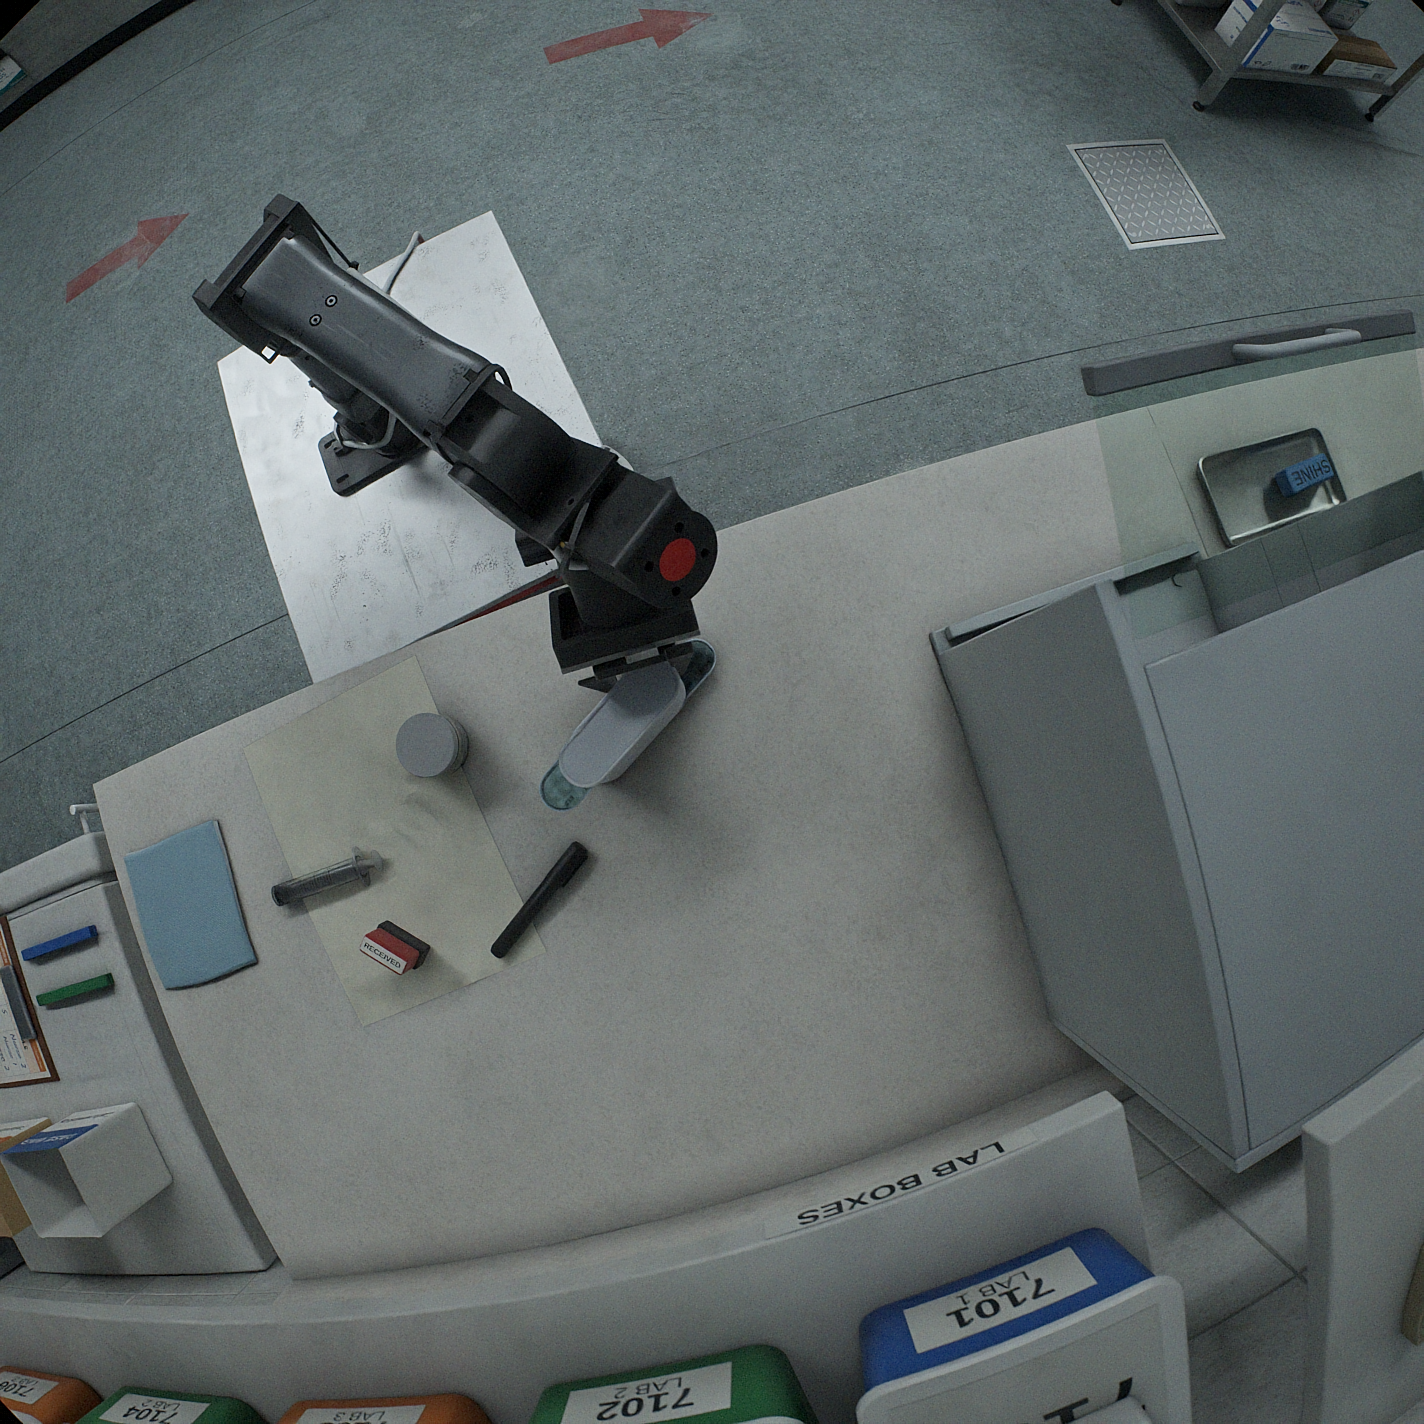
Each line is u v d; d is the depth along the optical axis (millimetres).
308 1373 311
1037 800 634
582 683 618
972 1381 245
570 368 1708
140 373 1709
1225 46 1554
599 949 776
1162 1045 504
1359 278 1733
